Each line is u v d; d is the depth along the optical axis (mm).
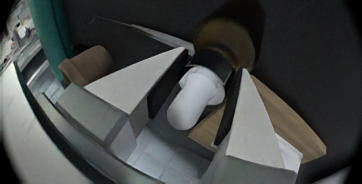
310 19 76
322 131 131
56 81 743
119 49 253
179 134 371
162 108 320
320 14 65
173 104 51
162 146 587
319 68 96
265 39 118
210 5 124
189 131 331
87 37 289
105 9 196
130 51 240
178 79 65
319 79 102
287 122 143
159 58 59
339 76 80
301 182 255
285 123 146
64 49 338
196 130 269
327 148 137
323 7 58
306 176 222
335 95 93
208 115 238
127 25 194
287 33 100
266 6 96
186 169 533
